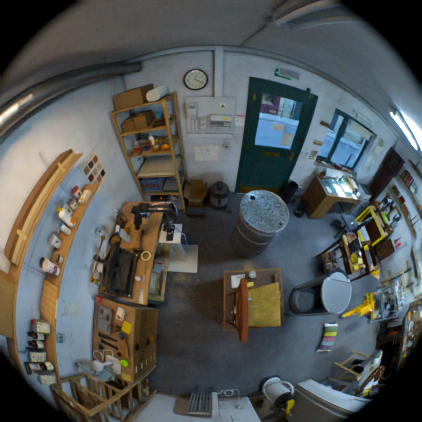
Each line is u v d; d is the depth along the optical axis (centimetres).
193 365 123.2
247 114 166.6
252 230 160.1
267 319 95.0
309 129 167.0
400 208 116.8
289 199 271.5
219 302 182.4
